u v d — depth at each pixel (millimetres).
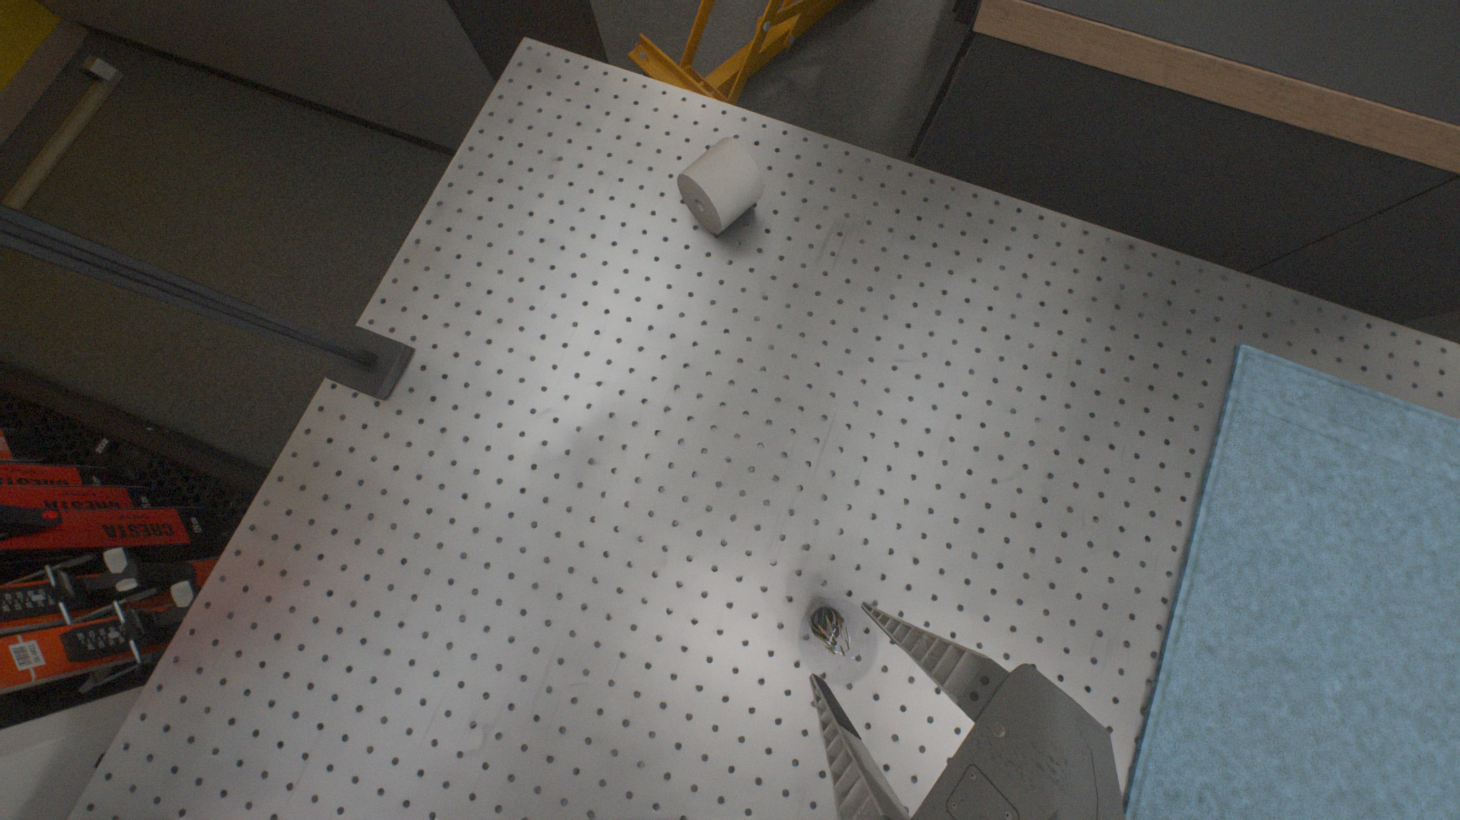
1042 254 484
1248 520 426
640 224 490
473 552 423
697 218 486
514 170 503
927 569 421
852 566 421
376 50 1028
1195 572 416
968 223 491
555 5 1053
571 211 493
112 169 1398
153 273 278
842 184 500
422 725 395
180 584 666
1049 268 481
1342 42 435
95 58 1419
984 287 476
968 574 420
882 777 253
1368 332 467
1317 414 446
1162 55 447
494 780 386
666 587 417
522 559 422
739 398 452
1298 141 477
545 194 497
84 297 1314
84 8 1319
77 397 1177
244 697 399
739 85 1302
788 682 402
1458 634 406
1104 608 418
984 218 492
